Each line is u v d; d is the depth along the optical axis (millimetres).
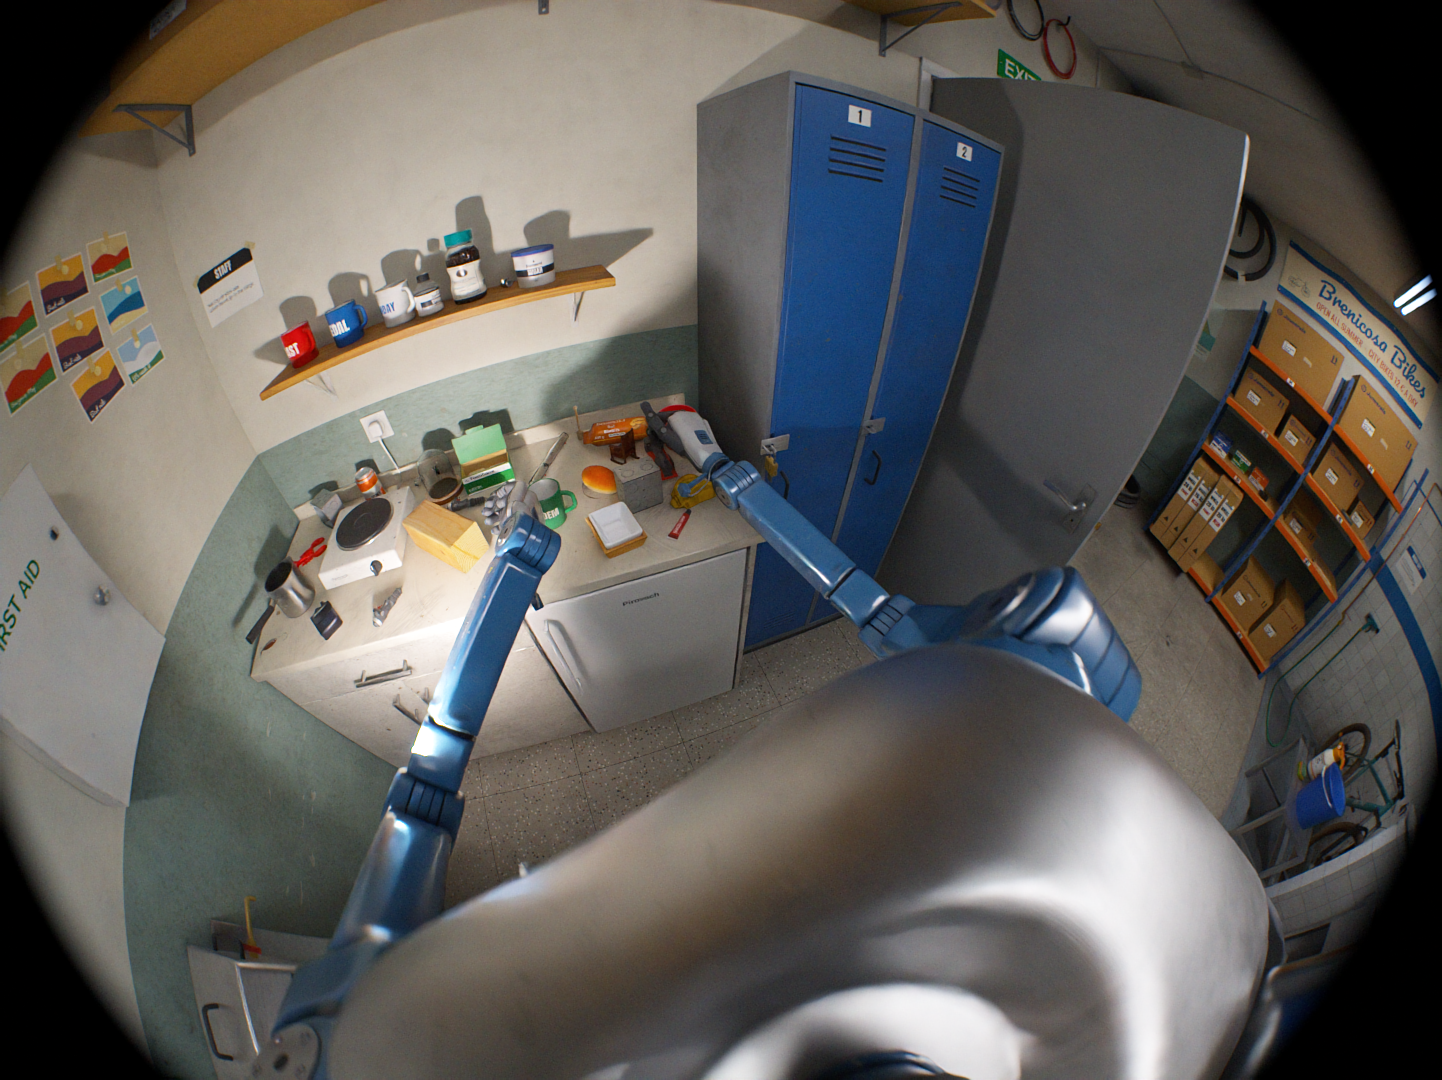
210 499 585
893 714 108
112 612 203
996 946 54
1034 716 92
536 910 79
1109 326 645
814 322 792
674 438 909
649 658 1191
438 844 338
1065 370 813
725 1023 51
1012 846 64
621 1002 52
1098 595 1888
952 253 756
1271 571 1353
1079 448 840
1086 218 570
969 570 1361
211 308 479
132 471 314
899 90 740
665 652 1199
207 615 525
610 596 941
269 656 662
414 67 393
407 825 337
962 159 582
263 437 783
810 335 812
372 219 611
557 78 556
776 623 1616
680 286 1060
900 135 530
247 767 509
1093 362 725
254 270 507
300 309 649
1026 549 1094
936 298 836
